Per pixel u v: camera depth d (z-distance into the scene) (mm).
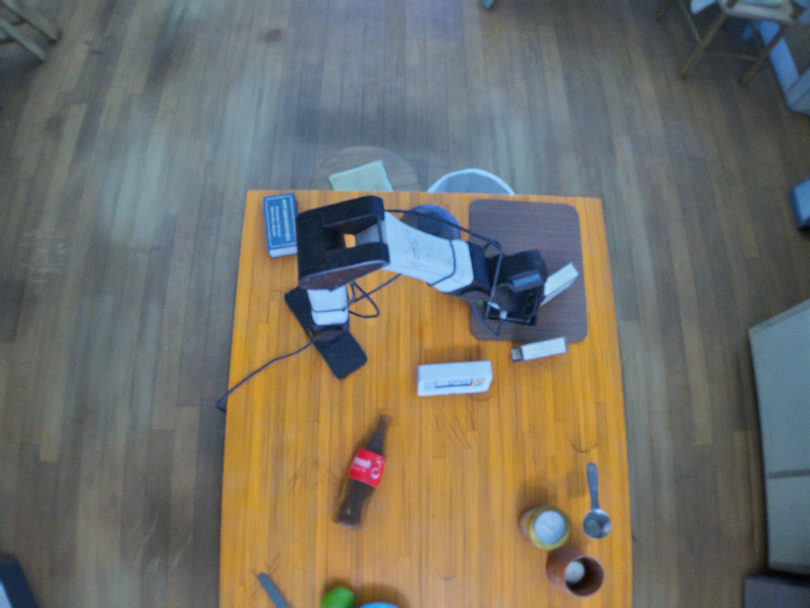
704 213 2084
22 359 1813
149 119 2130
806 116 2282
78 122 2122
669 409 1841
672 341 1917
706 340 1922
